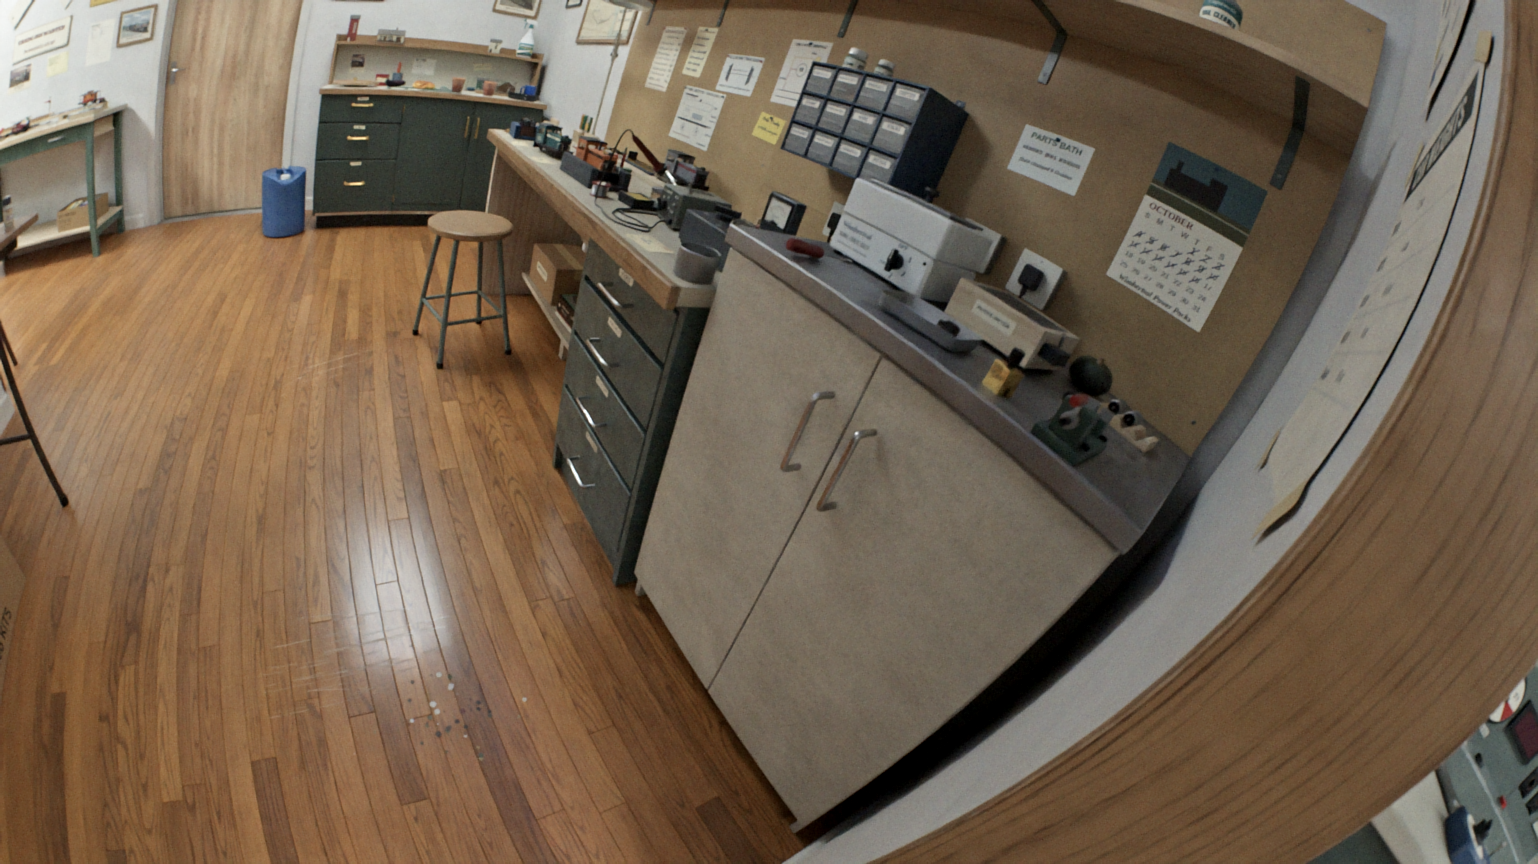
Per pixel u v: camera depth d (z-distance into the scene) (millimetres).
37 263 1022
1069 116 748
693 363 959
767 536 813
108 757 375
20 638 334
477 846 682
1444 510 68
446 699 879
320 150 2050
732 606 912
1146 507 438
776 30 1258
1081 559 447
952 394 530
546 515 1372
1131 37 563
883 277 781
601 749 925
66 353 885
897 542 622
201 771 504
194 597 735
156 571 710
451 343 1867
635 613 1225
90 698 417
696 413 924
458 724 850
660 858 783
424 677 894
